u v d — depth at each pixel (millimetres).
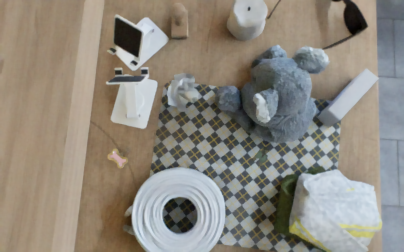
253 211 689
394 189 1589
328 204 635
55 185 115
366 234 641
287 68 546
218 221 634
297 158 708
